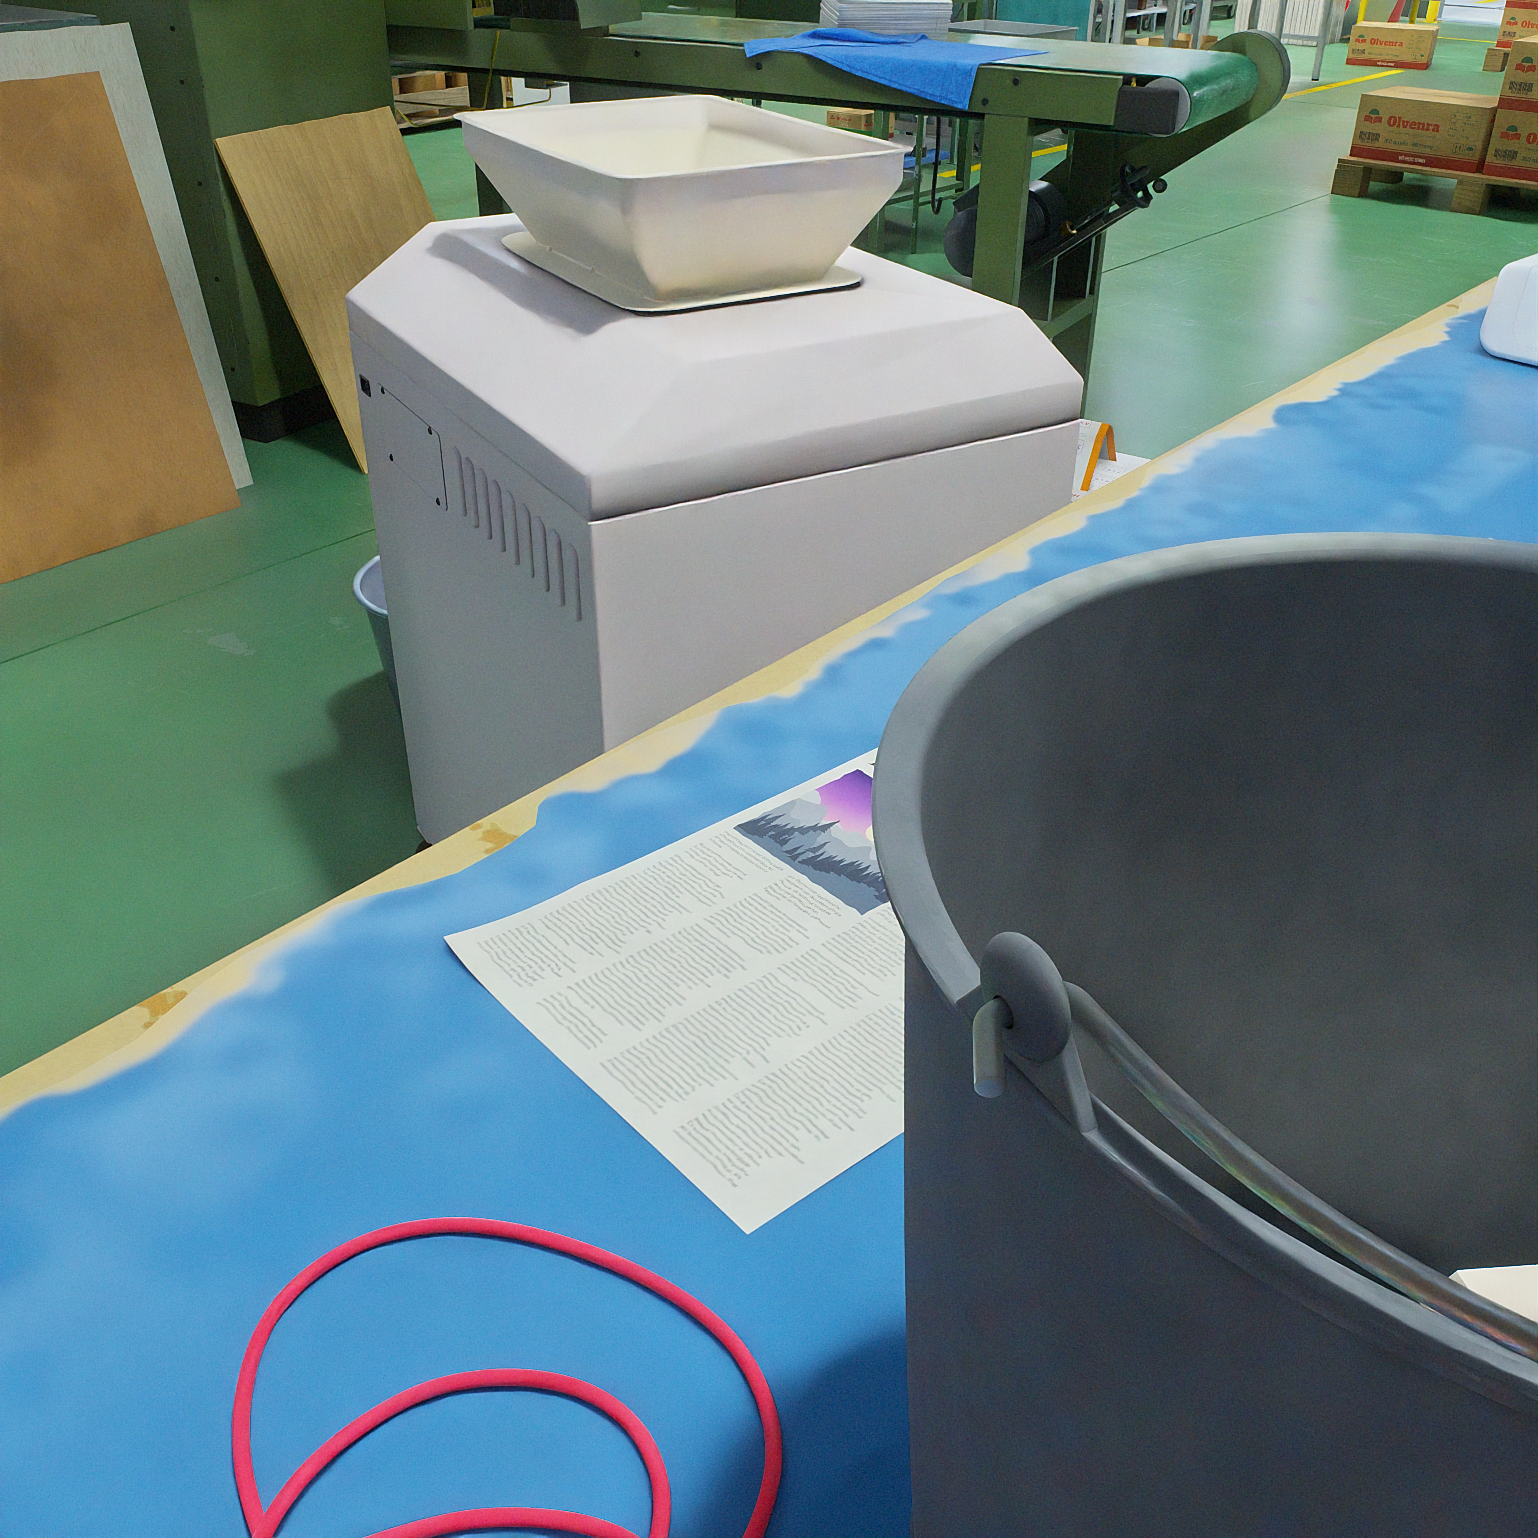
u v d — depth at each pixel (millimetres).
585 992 653
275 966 667
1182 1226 208
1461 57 10454
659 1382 488
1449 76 9513
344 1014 640
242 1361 489
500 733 1548
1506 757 431
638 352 1229
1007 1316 277
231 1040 626
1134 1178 213
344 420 3251
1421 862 453
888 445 1299
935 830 345
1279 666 424
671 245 1267
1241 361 4071
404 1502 451
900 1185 561
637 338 1243
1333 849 456
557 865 735
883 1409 480
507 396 1302
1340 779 444
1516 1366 186
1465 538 412
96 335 2871
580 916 699
